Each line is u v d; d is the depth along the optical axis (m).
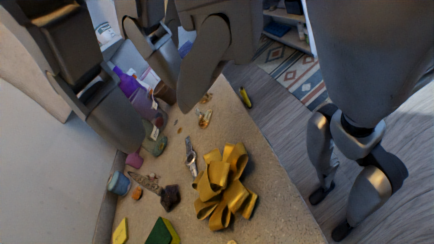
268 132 1.404
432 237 0.488
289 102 1.425
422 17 0.101
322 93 1.236
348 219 0.560
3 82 0.369
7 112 0.348
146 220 0.402
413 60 0.121
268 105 1.576
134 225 0.423
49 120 0.465
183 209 0.344
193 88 0.066
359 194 0.334
